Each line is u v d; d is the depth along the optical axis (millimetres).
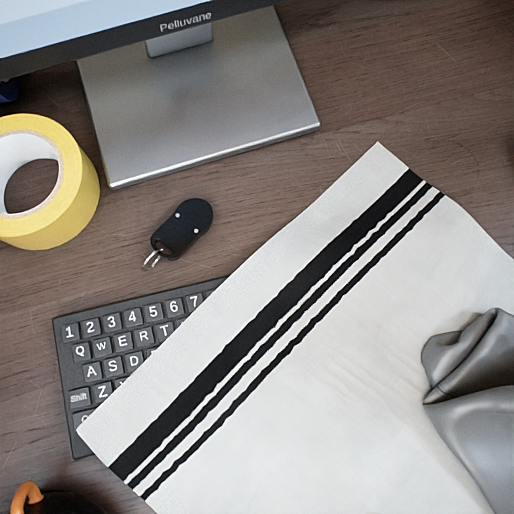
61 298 396
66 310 393
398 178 413
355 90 437
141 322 373
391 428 342
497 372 340
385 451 338
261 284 377
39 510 319
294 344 365
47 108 441
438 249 379
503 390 300
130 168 411
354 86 438
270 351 363
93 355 372
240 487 355
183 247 388
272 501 352
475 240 389
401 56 445
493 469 322
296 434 351
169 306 376
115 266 402
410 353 360
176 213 397
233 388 357
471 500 331
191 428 351
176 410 354
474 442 323
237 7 332
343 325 367
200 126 419
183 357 364
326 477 344
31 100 443
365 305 371
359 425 344
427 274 375
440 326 365
